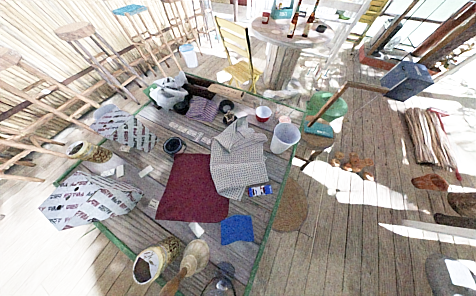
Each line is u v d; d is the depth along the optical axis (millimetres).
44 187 1059
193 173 400
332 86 1784
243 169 369
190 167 409
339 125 1420
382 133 1369
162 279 270
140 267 217
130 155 431
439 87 1836
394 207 993
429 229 779
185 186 379
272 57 1306
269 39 986
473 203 885
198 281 275
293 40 948
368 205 1002
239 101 566
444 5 1990
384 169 1156
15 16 875
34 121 1123
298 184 652
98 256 834
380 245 868
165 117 519
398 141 1318
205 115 514
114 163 416
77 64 1266
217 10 3650
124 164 414
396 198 1027
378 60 1996
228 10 3647
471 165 1183
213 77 1868
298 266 817
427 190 1060
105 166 410
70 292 740
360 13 1343
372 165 1140
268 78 1548
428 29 2271
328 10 2951
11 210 962
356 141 1314
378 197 1032
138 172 401
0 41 862
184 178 391
